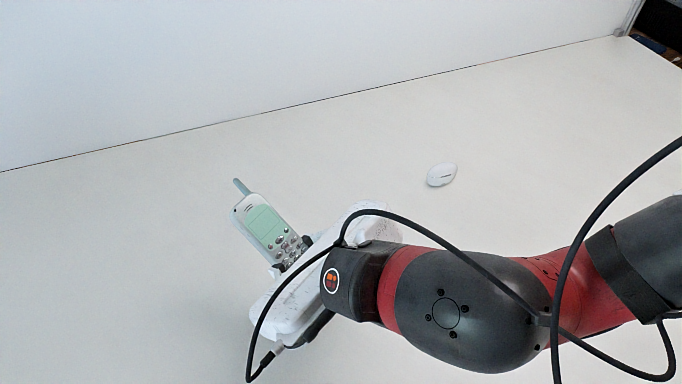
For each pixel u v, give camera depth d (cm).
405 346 65.8
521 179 88.8
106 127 89.9
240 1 82.8
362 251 42.3
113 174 88.0
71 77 80.8
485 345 33.6
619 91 109.1
